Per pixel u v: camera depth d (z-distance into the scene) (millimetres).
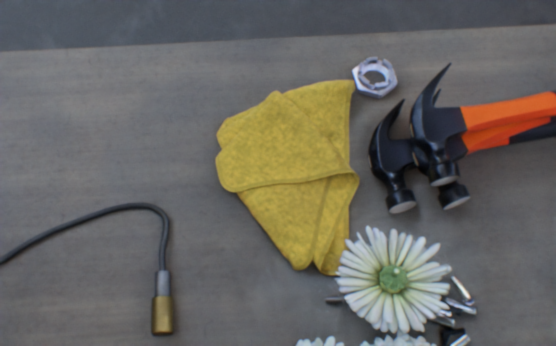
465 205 649
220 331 592
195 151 678
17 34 1874
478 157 674
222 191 656
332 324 595
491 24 1891
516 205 649
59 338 589
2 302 604
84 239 633
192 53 736
